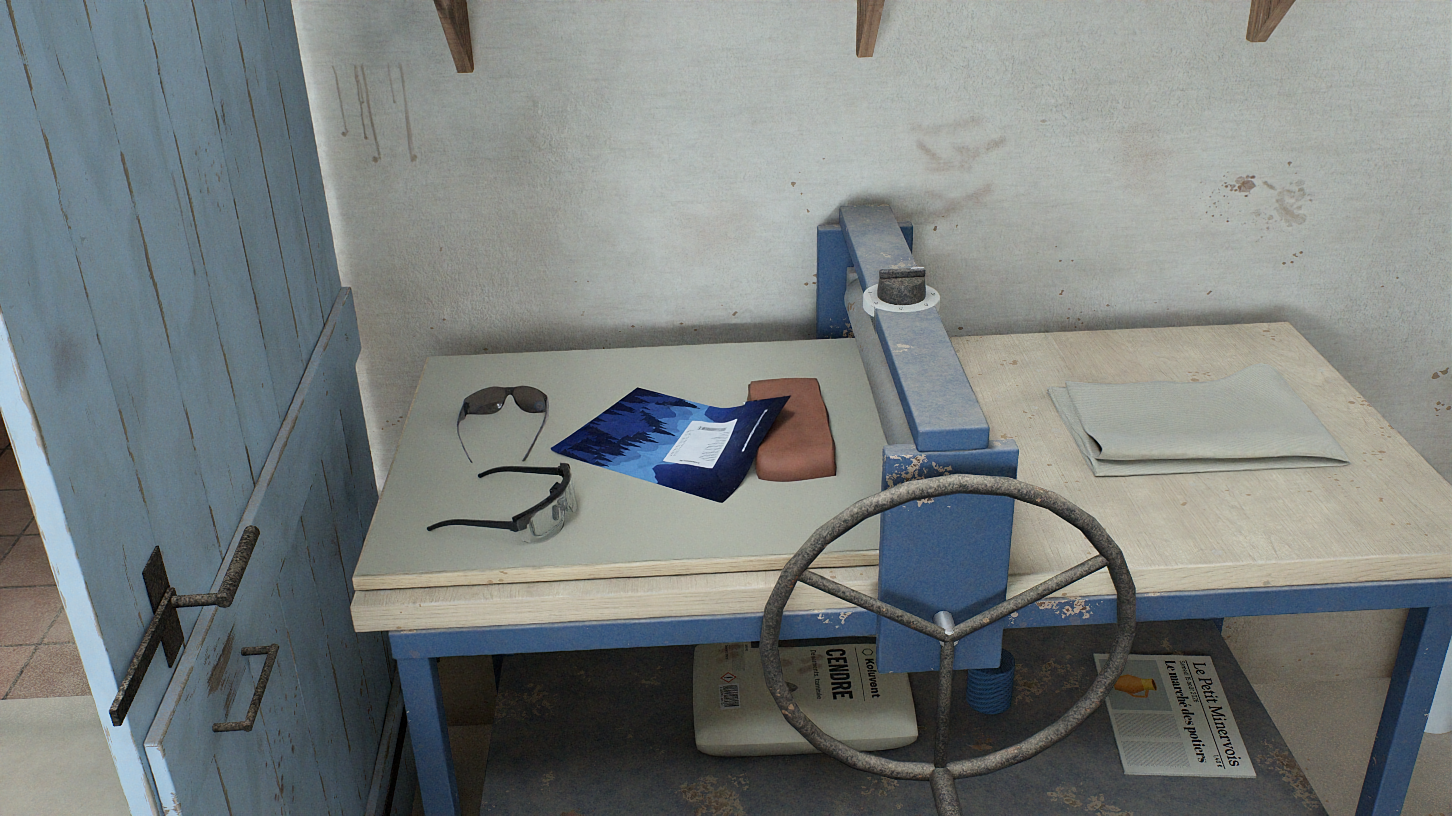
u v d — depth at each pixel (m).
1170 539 1.660
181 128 1.402
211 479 1.428
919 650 1.614
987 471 1.499
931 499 1.513
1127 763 2.106
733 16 2.007
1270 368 1.988
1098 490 1.764
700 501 1.725
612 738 2.196
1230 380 1.998
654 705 2.265
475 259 2.171
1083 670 2.314
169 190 1.354
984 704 2.215
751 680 2.191
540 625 1.604
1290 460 1.811
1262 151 2.146
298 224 1.864
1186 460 1.813
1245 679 2.282
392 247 2.154
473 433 1.899
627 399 1.976
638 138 2.088
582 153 2.095
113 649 1.145
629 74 2.041
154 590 1.237
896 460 1.486
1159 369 2.064
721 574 1.621
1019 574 1.606
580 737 2.200
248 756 1.495
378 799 2.066
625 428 1.899
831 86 2.064
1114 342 2.151
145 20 1.316
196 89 1.459
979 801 2.052
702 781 2.105
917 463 1.490
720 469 1.790
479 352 2.249
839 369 2.044
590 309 2.222
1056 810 2.031
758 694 2.159
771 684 1.572
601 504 1.725
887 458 1.485
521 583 1.615
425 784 1.732
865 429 1.879
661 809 2.055
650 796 2.080
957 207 2.167
